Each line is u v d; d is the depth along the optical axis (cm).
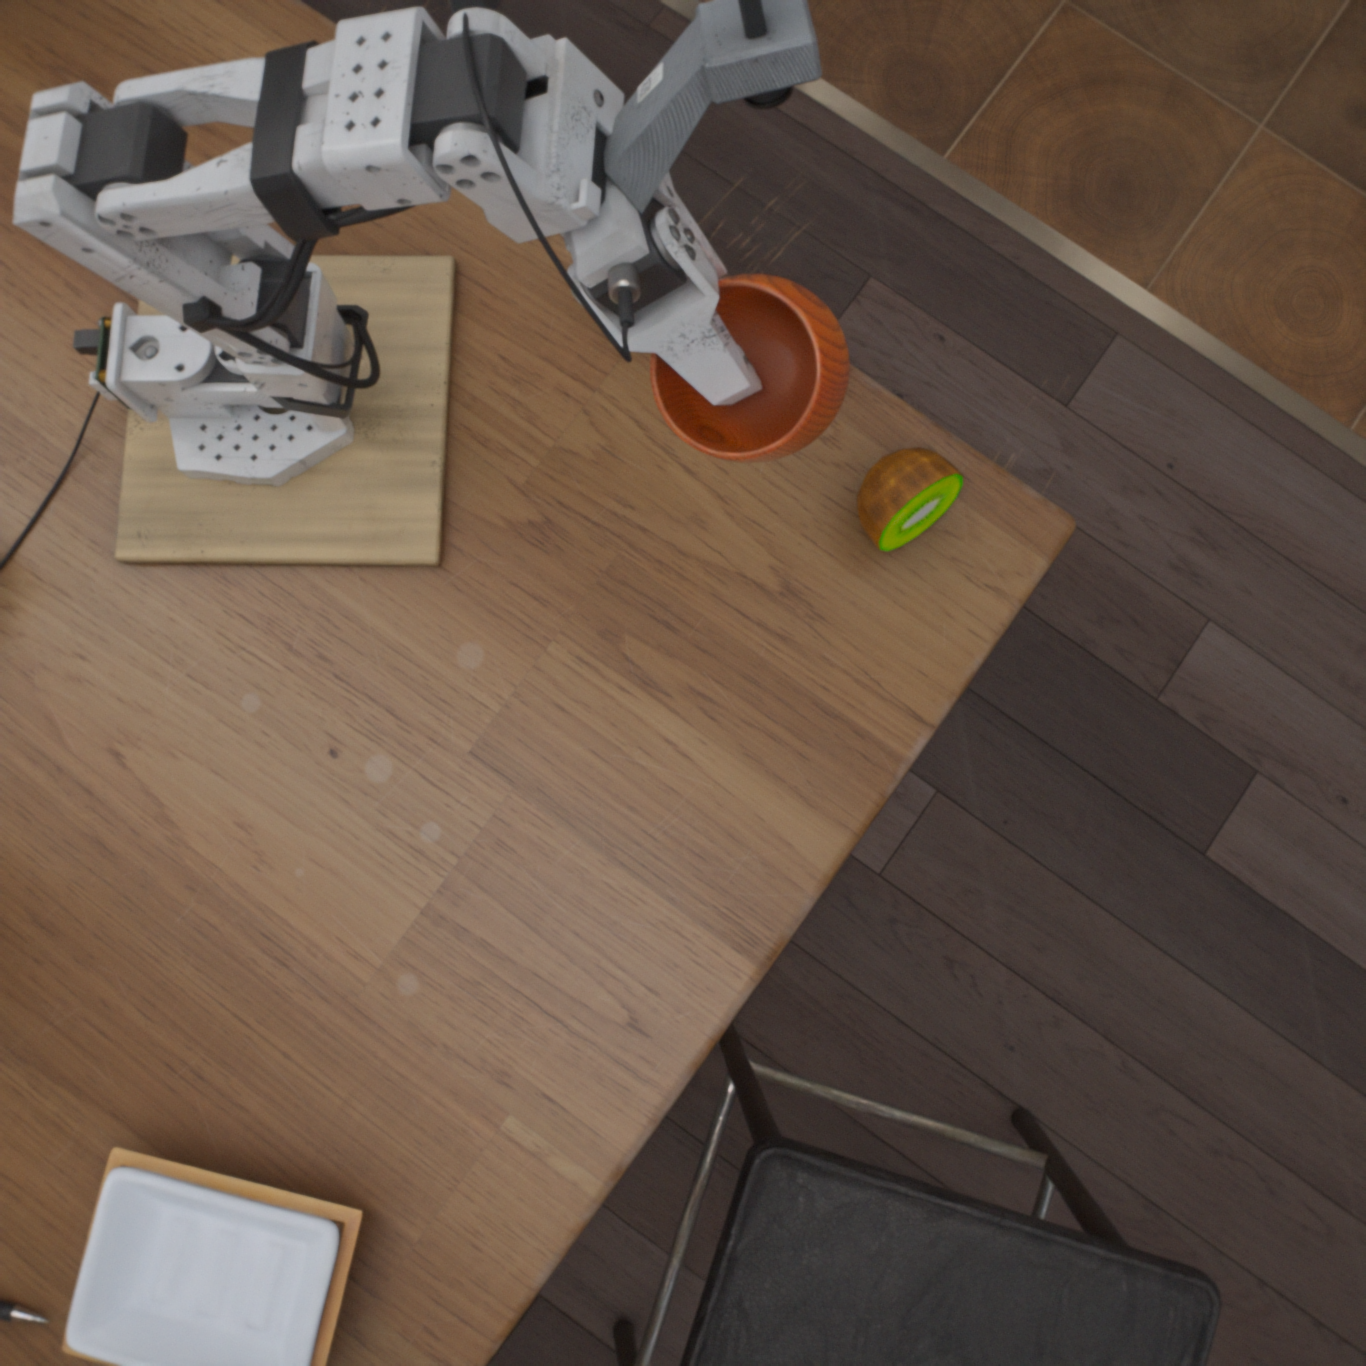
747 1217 89.3
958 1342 87.6
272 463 67.1
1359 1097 153.1
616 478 69.5
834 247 169.9
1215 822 158.2
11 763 67.1
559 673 67.8
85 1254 58.8
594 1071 64.7
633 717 67.5
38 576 68.7
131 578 68.6
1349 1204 151.1
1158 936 156.1
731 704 67.6
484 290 71.1
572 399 70.2
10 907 66.0
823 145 172.2
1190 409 166.4
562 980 65.4
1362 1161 151.9
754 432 56.7
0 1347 62.6
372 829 66.6
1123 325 168.2
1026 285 169.1
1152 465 165.3
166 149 44.9
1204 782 159.0
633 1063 64.8
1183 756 159.5
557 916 65.9
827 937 156.1
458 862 66.3
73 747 67.2
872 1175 89.9
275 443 67.3
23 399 70.2
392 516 68.2
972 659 68.0
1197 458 165.4
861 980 155.3
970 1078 153.6
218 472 67.0
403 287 70.2
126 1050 64.9
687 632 68.2
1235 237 170.2
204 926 65.8
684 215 51.4
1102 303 168.7
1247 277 169.3
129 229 45.1
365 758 67.2
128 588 68.6
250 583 68.6
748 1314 87.8
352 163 40.1
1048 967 155.5
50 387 70.3
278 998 65.3
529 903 66.0
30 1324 62.8
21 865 66.3
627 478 69.5
